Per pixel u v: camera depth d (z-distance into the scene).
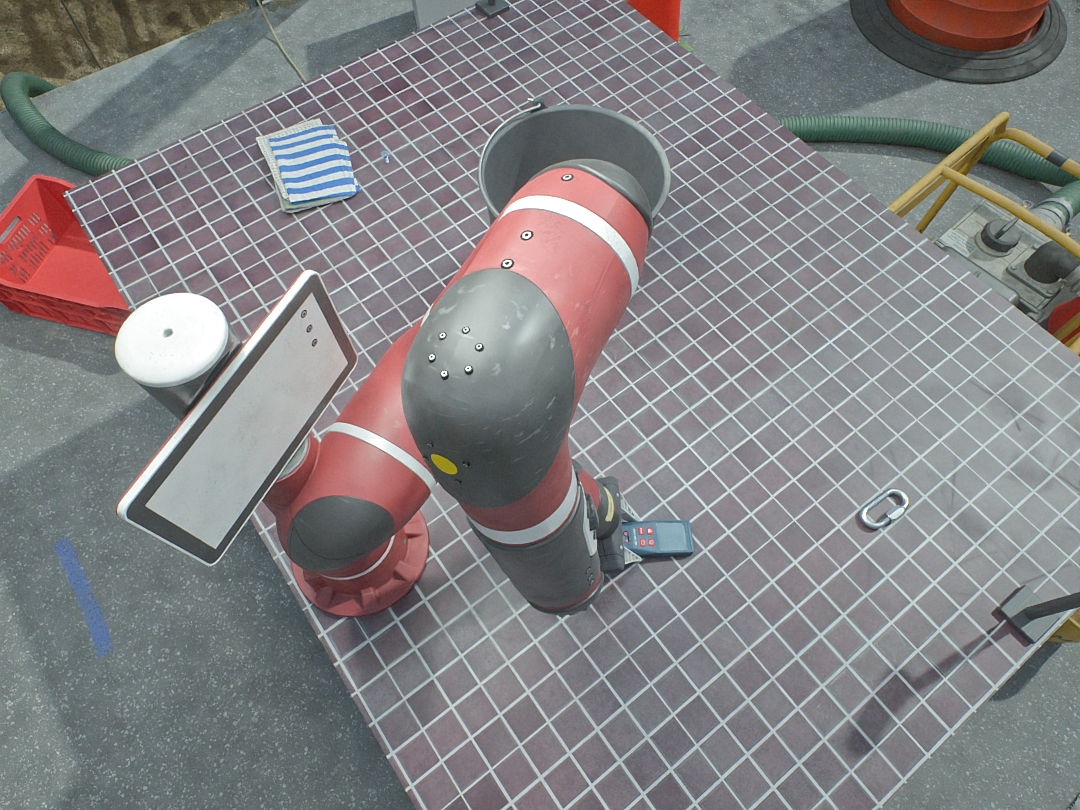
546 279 0.401
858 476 1.115
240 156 1.439
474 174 1.414
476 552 1.062
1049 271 1.700
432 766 0.932
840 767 0.929
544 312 0.389
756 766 0.930
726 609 1.022
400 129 1.472
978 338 1.230
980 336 1.232
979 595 1.030
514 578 0.593
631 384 1.193
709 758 0.935
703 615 1.018
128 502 0.515
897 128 2.473
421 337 0.394
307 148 1.420
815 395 1.181
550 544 0.512
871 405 1.172
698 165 1.421
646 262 1.310
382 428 0.733
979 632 1.006
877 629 1.008
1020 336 1.232
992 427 1.152
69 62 4.208
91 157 2.423
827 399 1.177
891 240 1.330
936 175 1.650
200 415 0.549
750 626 1.011
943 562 1.052
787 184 1.396
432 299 1.275
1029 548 1.061
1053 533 1.071
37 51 4.069
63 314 2.171
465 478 0.407
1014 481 1.110
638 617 1.018
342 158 1.416
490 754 0.938
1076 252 1.534
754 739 0.945
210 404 0.555
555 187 0.435
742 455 1.132
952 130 2.454
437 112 1.495
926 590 1.033
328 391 0.721
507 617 1.019
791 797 0.914
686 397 1.181
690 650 0.997
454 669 0.987
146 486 0.525
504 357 0.373
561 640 1.004
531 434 0.389
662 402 1.177
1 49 3.948
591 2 1.660
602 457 1.132
